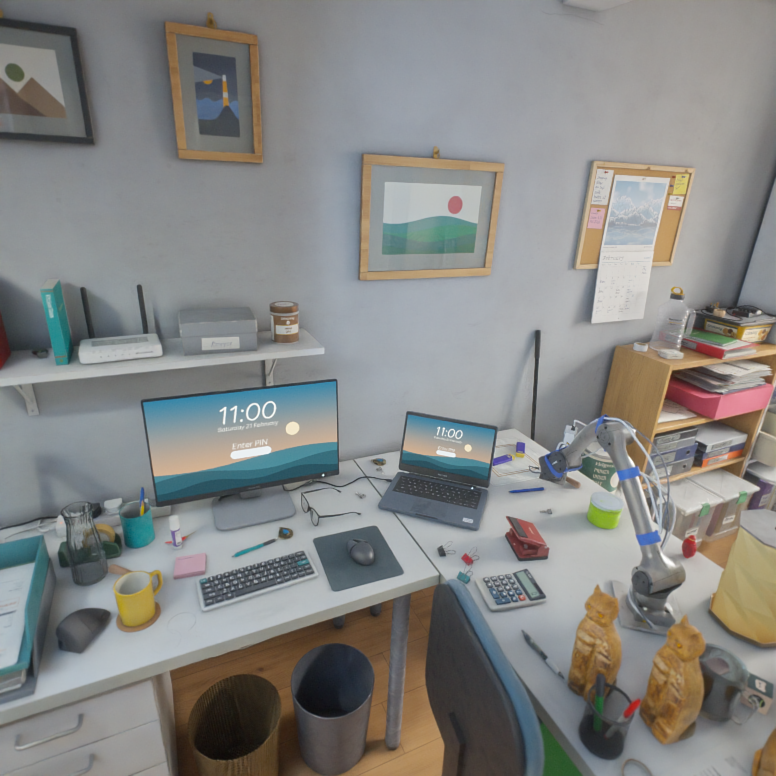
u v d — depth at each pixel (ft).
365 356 5.891
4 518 4.869
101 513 4.874
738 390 7.673
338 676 5.600
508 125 5.603
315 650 5.404
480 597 4.218
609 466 7.107
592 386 7.733
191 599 4.075
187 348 4.435
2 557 3.959
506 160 5.747
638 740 3.167
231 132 4.476
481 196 5.721
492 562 4.618
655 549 3.999
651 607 4.024
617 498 5.215
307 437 5.059
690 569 4.637
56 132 3.978
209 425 4.638
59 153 4.056
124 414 4.990
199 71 4.208
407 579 4.377
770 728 3.273
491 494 5.641
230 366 5.263
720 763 3.056
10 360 4.178
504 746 2.718
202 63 4.196
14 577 3.875
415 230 5.541
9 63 3.712
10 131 3.863
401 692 5.048
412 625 6.906
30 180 4.041
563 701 3.389
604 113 6.069
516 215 6.065
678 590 4.384
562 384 7.441
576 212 6.423
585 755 3.070
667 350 7.122
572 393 7.601
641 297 7.324
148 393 5.014
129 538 4.561
